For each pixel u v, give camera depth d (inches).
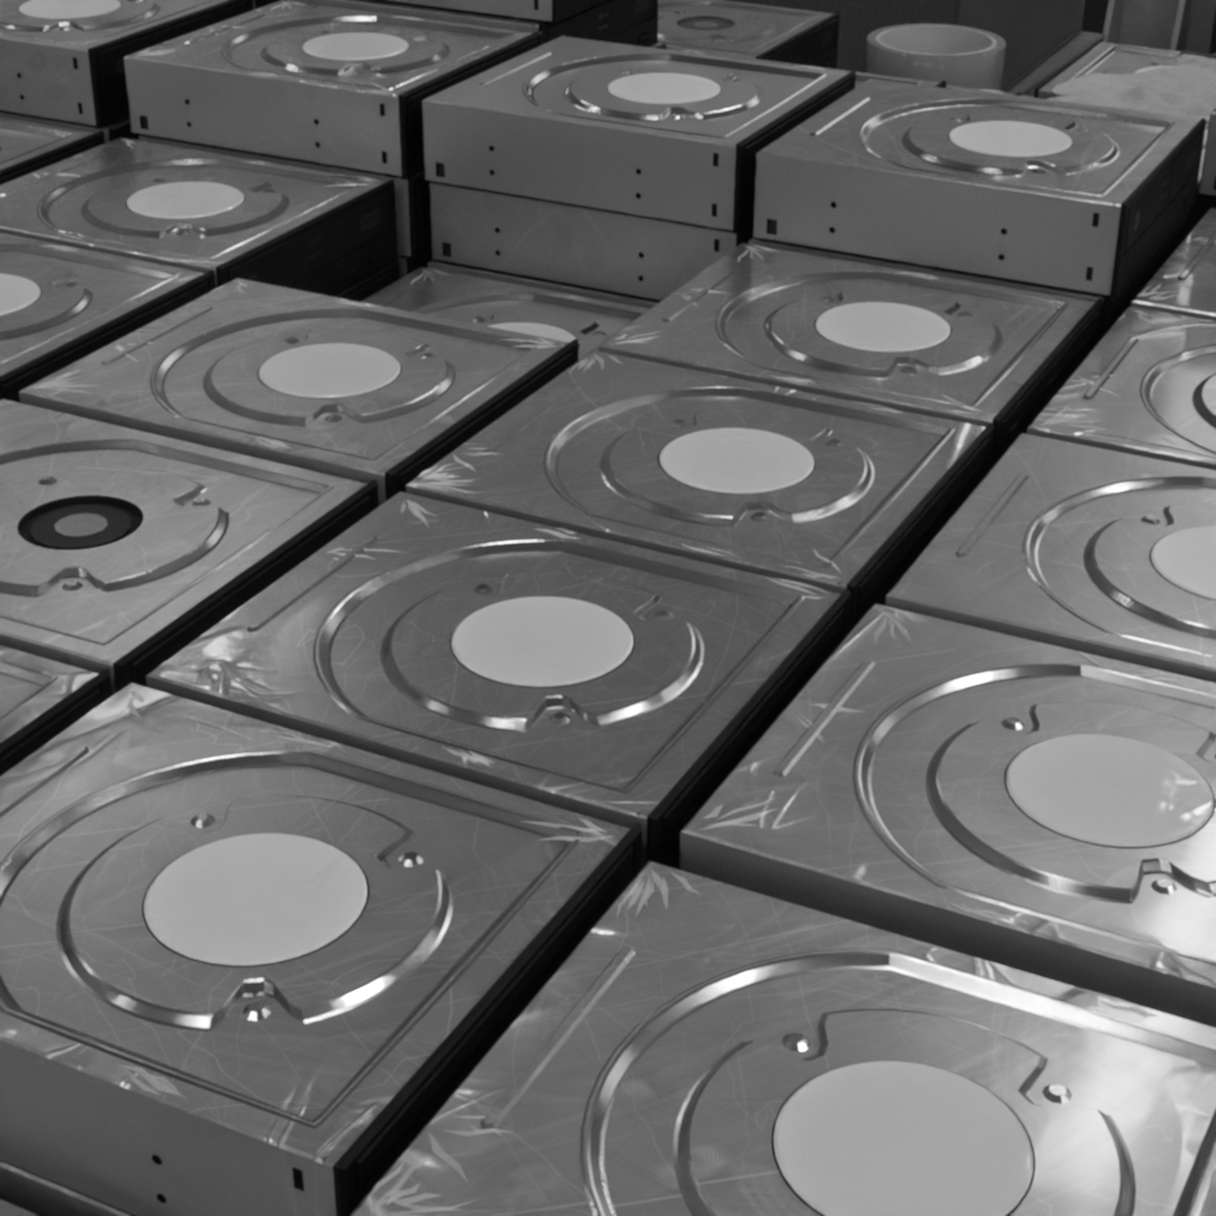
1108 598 27.29
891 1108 18.75
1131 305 36.54
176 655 25.73
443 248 42.68
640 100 41.09
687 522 29.14
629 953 20.66
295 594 27.02
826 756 23.83
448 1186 17.95
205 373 33.68
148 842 22.29
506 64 43.54
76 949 20.72
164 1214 19.58
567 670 25.38
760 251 38.60
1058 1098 19.02
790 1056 19.40
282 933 20.90
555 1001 20.07
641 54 44.27
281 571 28.18
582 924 21.62
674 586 27.52
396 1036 19.60
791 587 27.32
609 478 30.26
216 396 32.74
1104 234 36.07
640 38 50.64
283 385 32.94
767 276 37.45
